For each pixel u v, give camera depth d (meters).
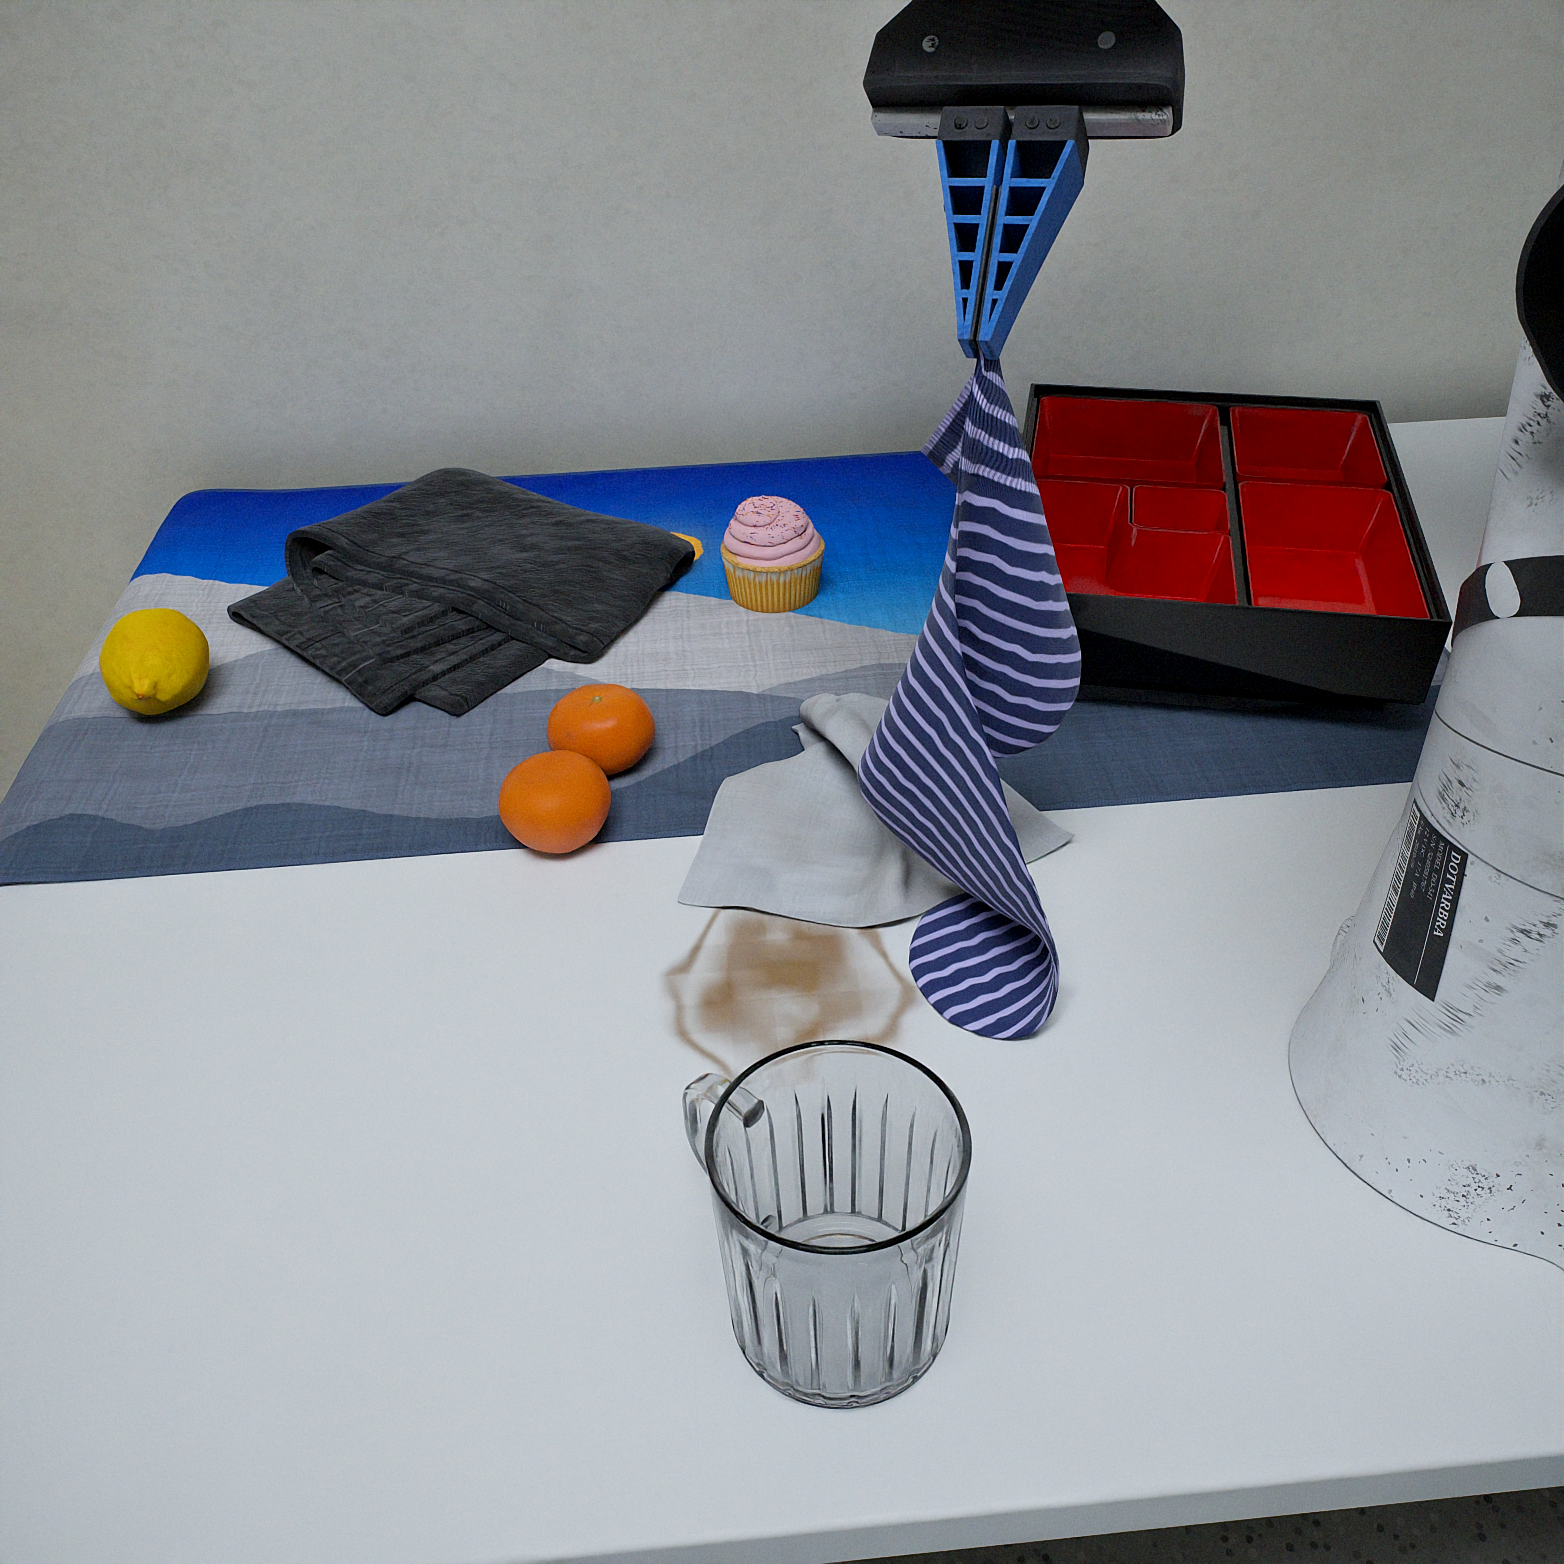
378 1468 0.443
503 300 0.961
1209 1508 0.440
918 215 0.952
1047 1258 0.497
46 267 0.922
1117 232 0.970
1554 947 0.440
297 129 0.887
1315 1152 0.530
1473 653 0.432
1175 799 0.698
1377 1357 0.465
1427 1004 0.482
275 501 0.986
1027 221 0.472
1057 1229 0.506
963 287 0.483
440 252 0.938
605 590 0.839
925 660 0.553
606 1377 0.466
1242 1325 0.475
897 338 1.001
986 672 0.568
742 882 0.654
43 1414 0.460
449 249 0.938
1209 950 0.616
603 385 1.002
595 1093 0.561
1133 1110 0.548
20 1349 0.479
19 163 0.884
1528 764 0.418
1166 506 0.822
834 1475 0.438
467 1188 0.526
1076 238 0.970
